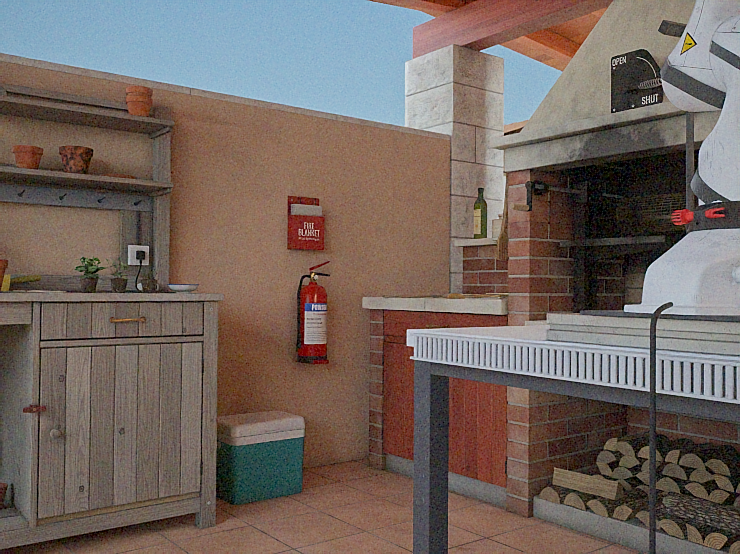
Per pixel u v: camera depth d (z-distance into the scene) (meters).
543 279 3.058
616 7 2.972
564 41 5.151
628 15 2.903
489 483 3.198
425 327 3.508
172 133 3.362
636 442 3.069
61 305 2.513
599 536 2.752
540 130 2.889
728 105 0.918
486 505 3.157
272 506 3.115
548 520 2.941
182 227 3.387
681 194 3.013
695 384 0.837
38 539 2.469
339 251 3.920
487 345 1.112
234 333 3.542
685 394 0.846
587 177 3.246
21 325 2.590
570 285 3.166
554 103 3.032
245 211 3.584
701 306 0.875
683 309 0.865
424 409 1.295
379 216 4.087
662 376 0.874
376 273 4.070
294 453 3.296
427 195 4.305
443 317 3.410
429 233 4.312
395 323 3.687
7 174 2.761
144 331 2.687
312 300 3.626
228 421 3.213
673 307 0.874
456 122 4.446
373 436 3.806
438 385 1.295
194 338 2.805
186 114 3.404
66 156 2.921
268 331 3.655
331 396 3.880
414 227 4.242
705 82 0.971
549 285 3.081
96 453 2.579
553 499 2.919
